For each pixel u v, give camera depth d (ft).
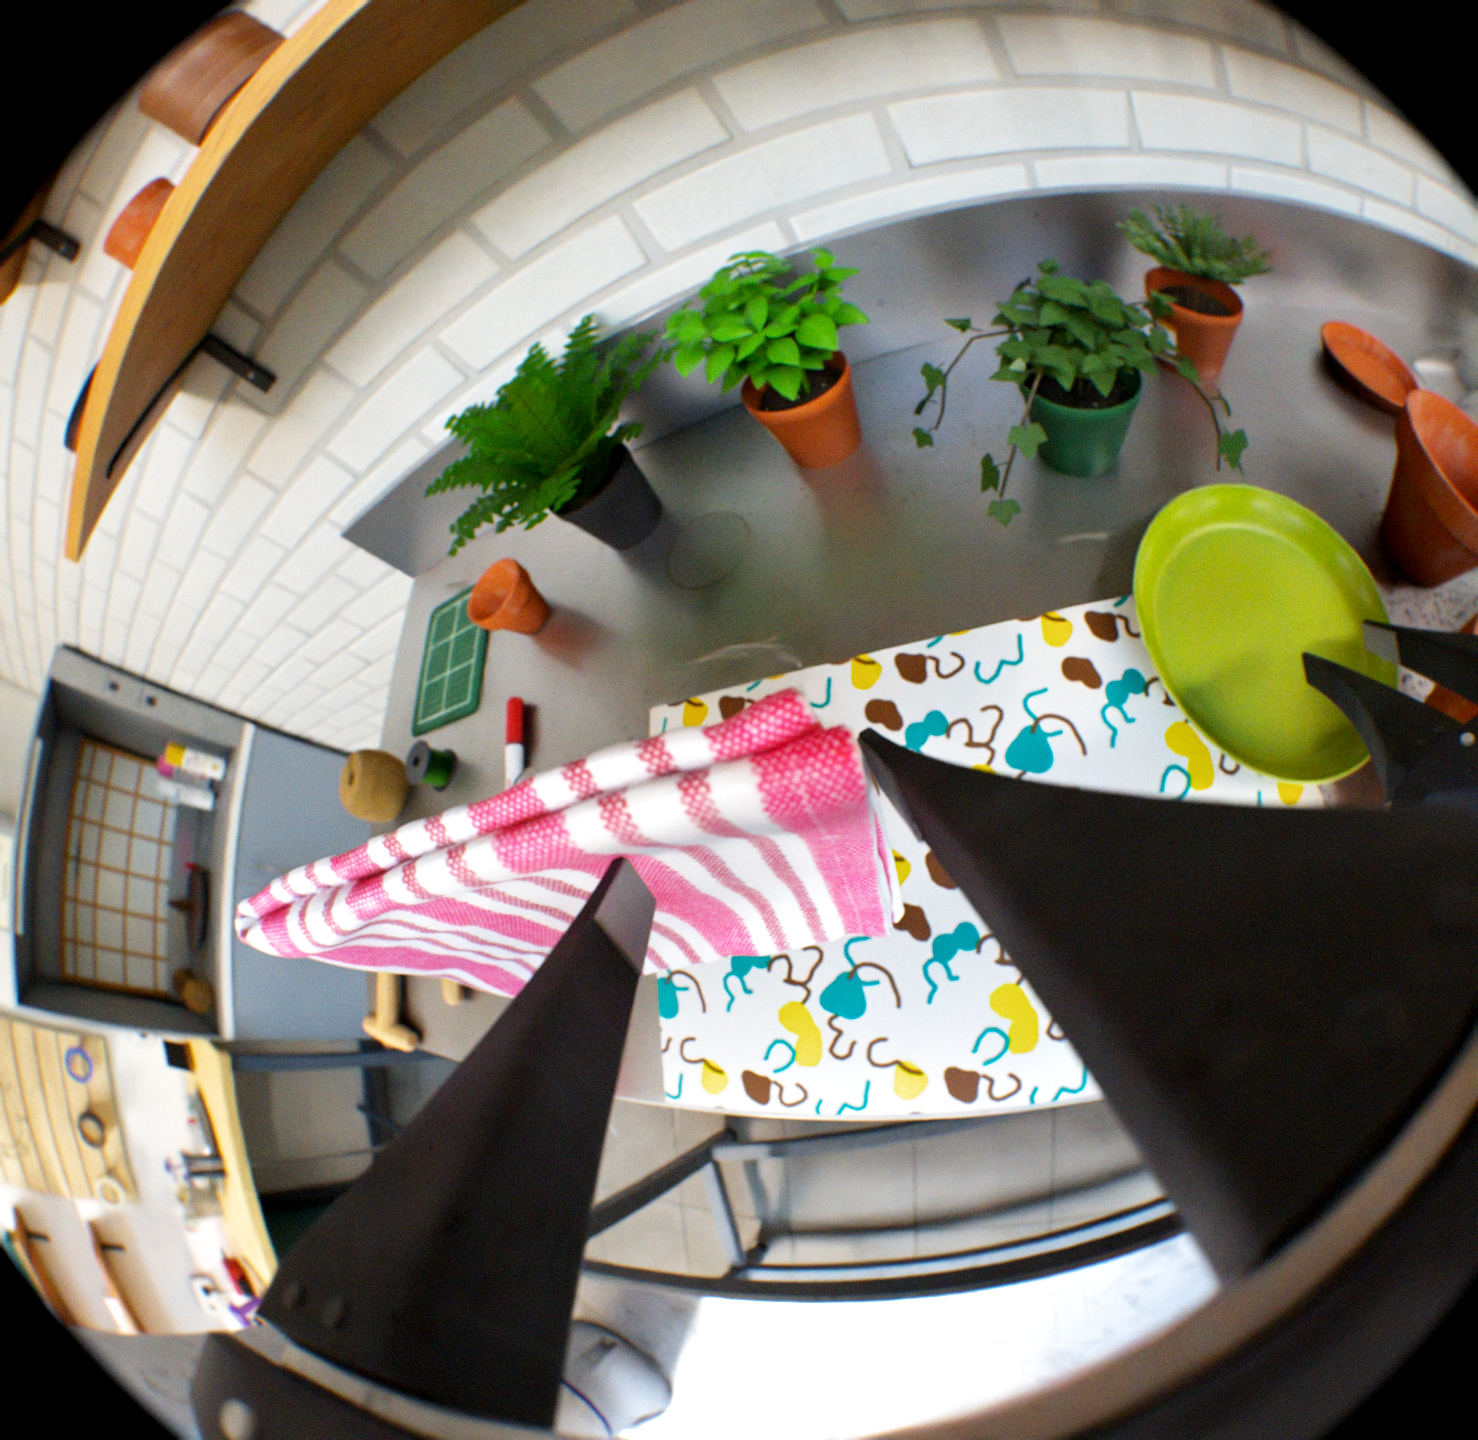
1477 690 0.262
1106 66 0.401
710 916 0.731
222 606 2.215
